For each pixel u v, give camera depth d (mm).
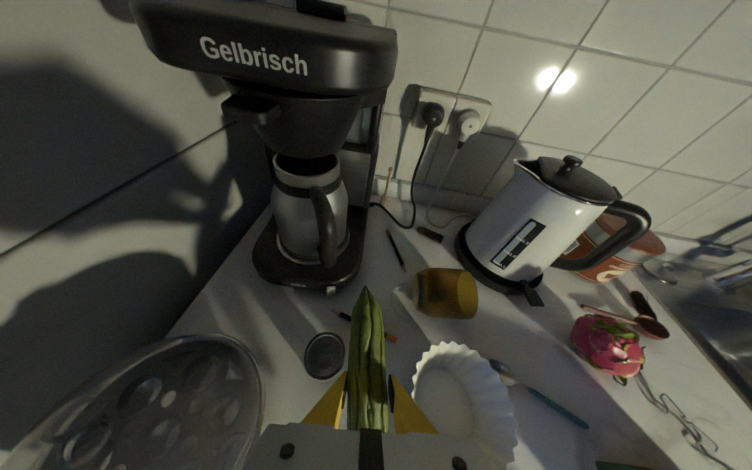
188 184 311
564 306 405
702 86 342
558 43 331
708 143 396
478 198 535
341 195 307
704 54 317
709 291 489
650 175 451
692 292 479
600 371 331
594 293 438
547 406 289
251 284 346
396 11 329
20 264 174
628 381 327
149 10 126
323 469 83
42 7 160
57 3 166
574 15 307
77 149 193
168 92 259
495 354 326
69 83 180
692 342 391
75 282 209
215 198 368
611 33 314
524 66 354
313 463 86
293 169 329
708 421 305
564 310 399
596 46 326
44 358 198
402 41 352
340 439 98
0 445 182
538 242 331
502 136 437
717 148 399
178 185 296
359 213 451
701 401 322
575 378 319
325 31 142
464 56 355
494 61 354
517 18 316
